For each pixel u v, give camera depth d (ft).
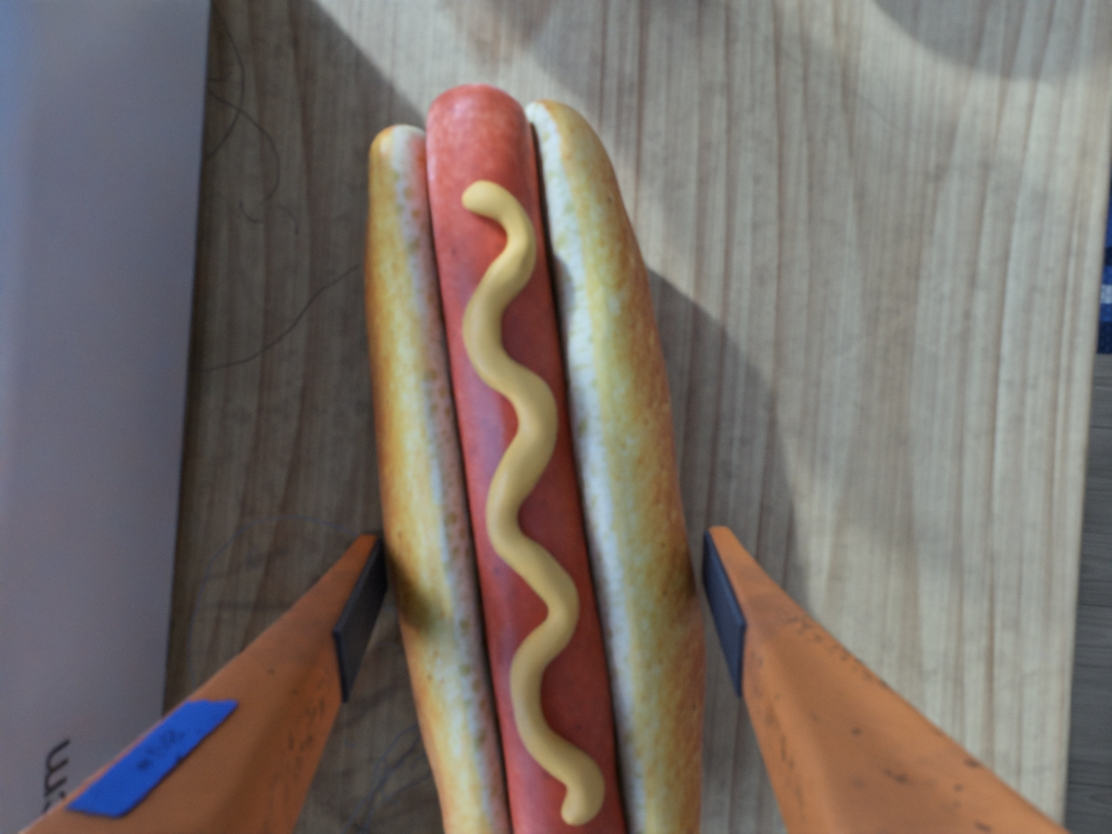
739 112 0.597
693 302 0.599
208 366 0.616
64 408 0.436
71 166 0.428
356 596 0.445
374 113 0.609
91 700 0.481
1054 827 0.279
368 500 0.610
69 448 0.442
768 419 0.597
